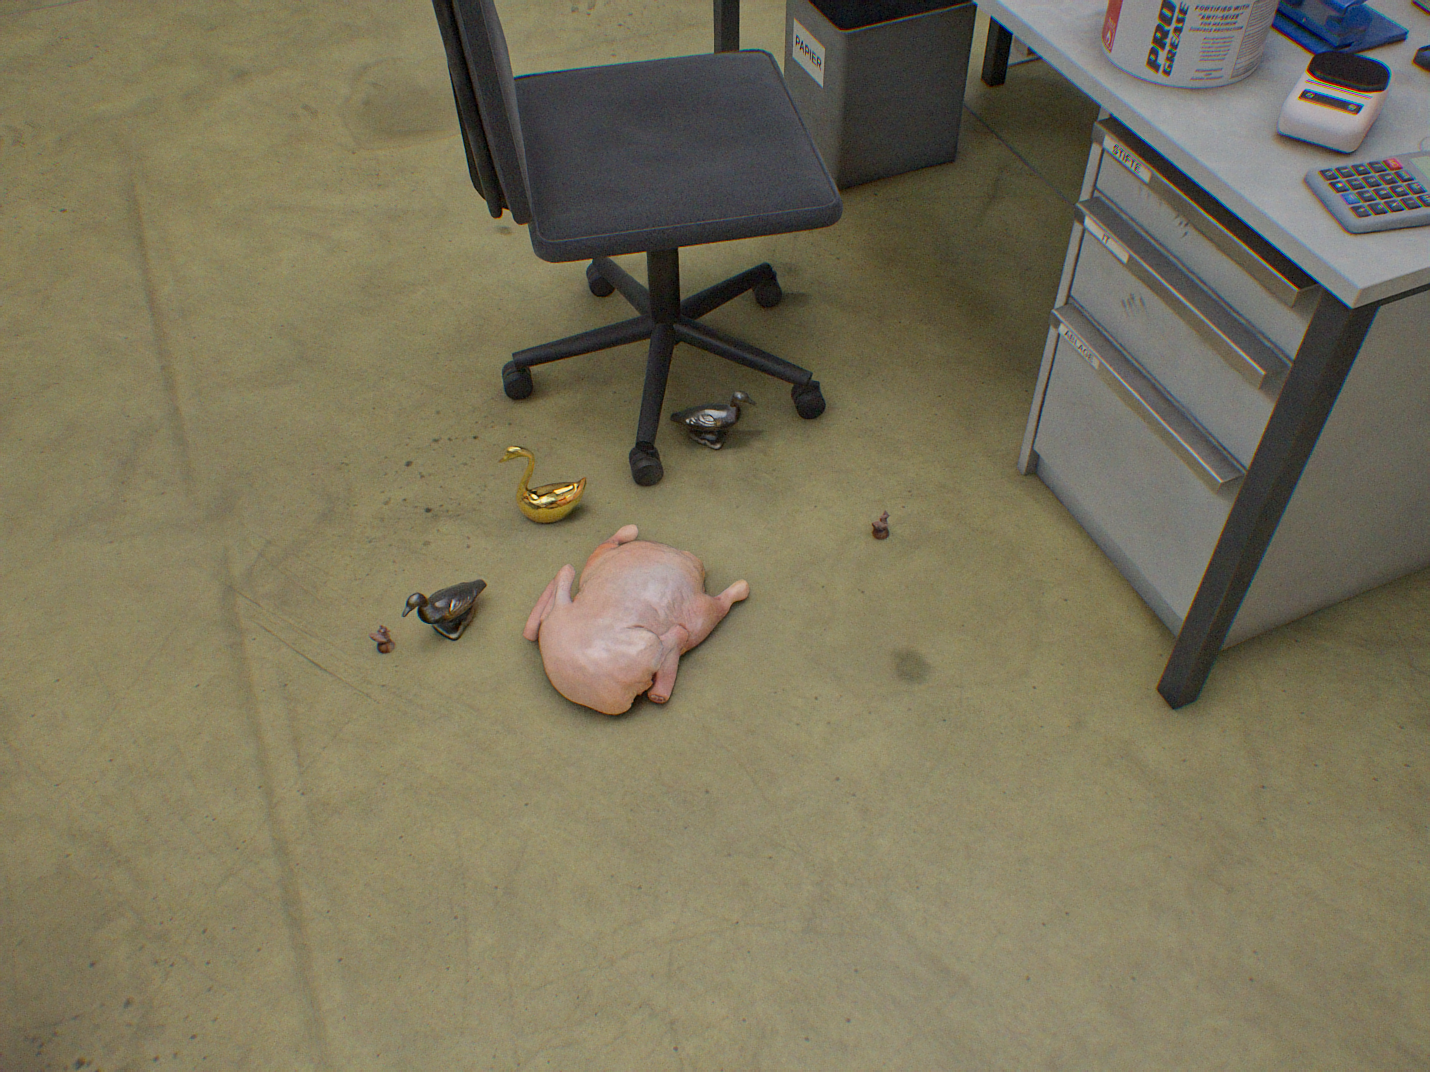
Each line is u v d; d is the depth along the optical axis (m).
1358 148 1.354
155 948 1.555
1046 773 1.703
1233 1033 1.473
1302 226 1.263
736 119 1.925
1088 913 1.572
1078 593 1.906
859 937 1.555
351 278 2.435
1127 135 1.552
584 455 2.111
